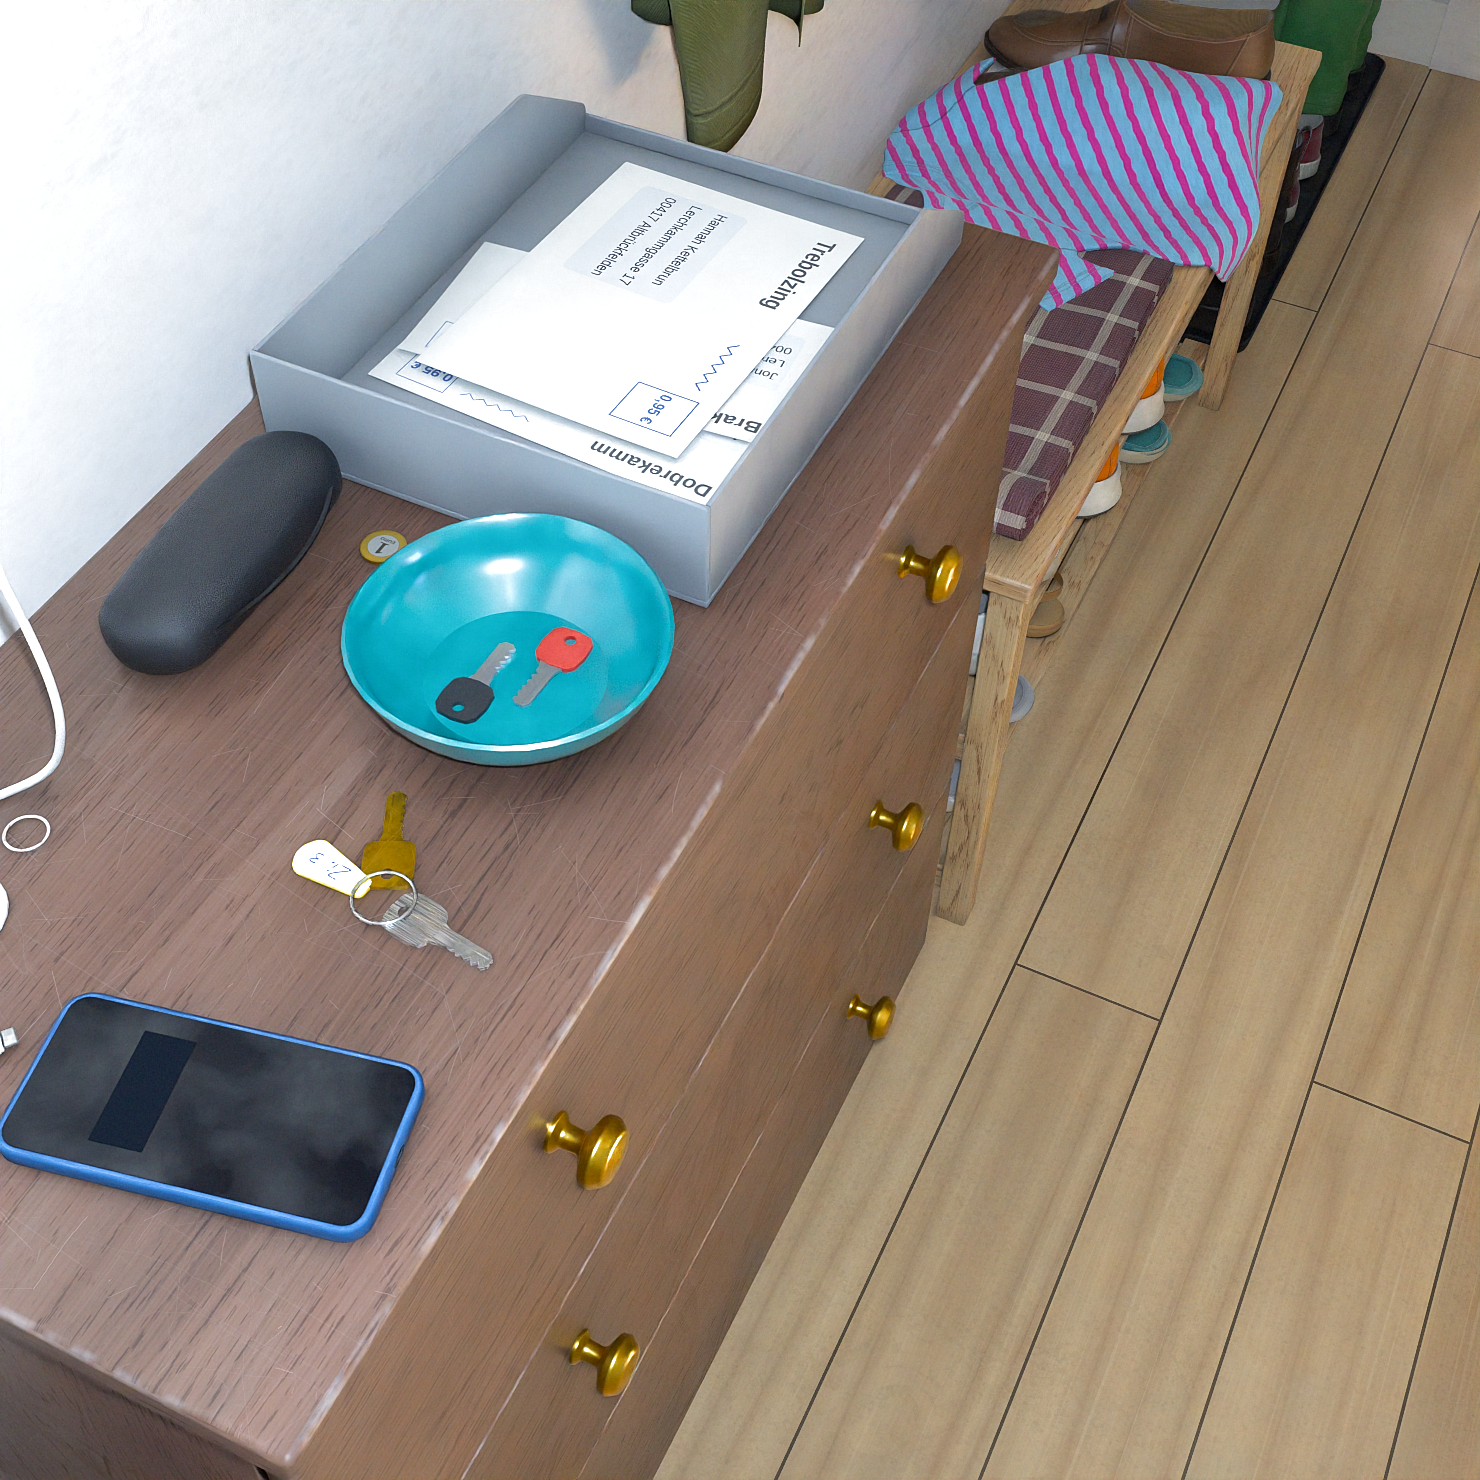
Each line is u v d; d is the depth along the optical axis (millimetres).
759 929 1073
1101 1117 1721
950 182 1848
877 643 1096
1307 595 2162
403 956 792
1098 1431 1535
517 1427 964
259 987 781
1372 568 2193
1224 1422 1541
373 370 1033
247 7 941
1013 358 1167
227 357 1027
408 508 970
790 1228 1645
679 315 1067
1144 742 2014
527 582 916
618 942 799
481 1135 738
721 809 868
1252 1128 1717
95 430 947
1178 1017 1792
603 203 1137
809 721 1012
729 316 1068
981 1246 1637
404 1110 734
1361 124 2807
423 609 901
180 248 958
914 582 1130
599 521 917
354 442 959
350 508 969
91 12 844
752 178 1159
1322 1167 1692
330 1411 672
